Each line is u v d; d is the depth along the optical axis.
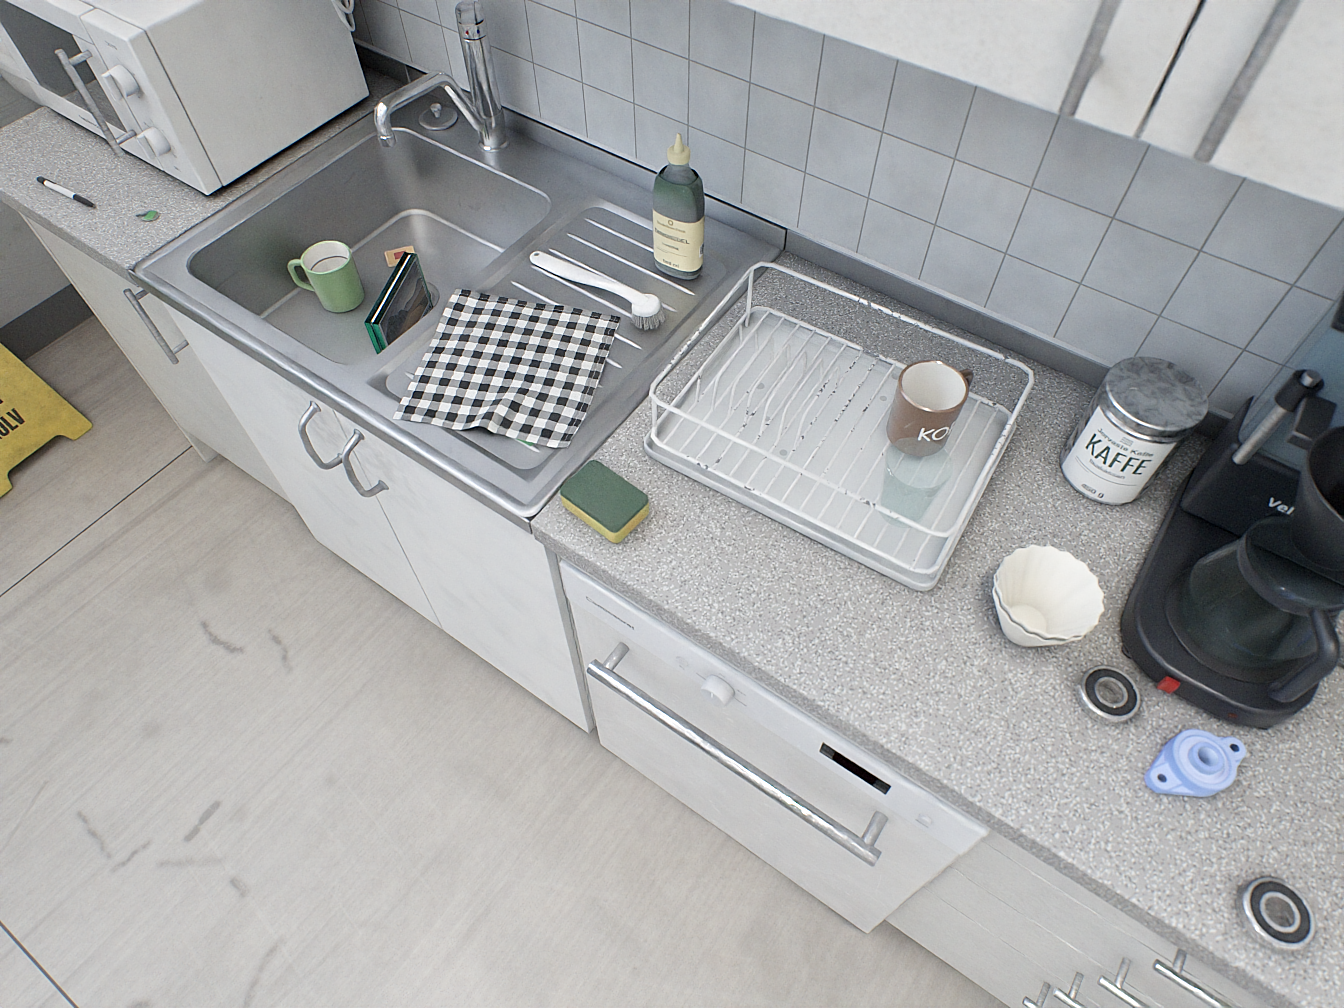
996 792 0.882
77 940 1.623
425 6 1.449
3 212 2.235
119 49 1.229
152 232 1.376
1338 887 0.831
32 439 2.209
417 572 1.647
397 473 1.297
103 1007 1.562
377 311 1.343
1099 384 1.182
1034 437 1.141
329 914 1.648
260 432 1.609
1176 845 0.853
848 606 1.001
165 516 2.158
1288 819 0.867
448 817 1.748
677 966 1.598
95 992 1.575
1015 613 0.981
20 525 2.143
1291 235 0.920
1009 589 0.965
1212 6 0.553
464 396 1.185
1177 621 0.937
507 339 1.246
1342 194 0.582
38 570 2.071
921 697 0.939
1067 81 0.634
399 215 1.650
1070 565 0.938
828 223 1.269
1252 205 0.922
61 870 1.692
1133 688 0.927
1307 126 0.568
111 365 2.445
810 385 1.188
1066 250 1.081
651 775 1.652
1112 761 0.900
